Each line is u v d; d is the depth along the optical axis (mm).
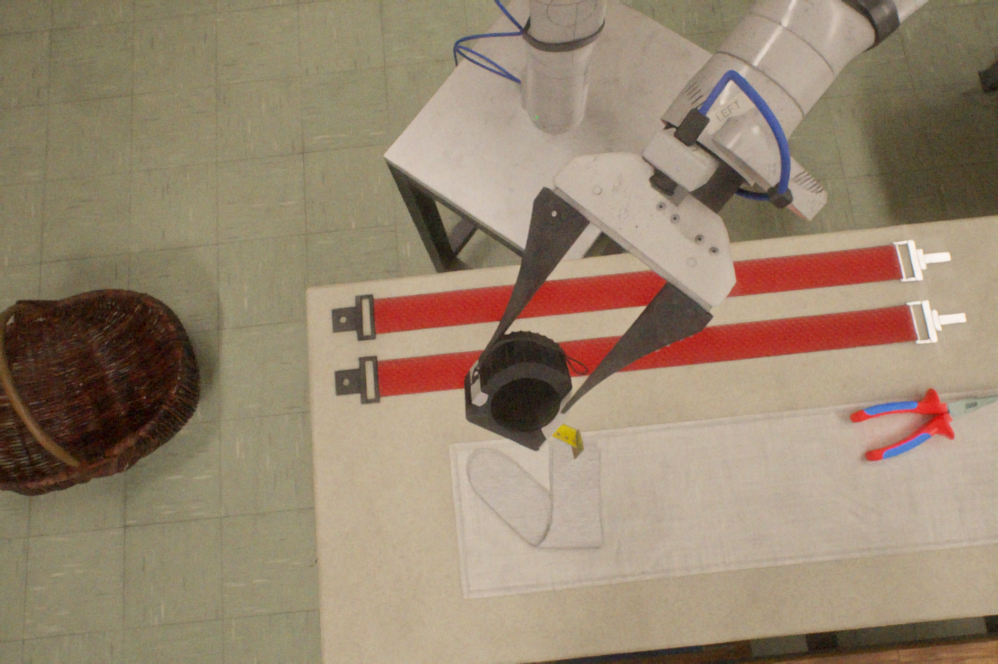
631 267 882
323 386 860
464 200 1028
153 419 1397
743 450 829
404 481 833
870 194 1676
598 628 792
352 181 1719
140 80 1796
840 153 1701
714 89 353
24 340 1521
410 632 796
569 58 861
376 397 851
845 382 844
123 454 1407
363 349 868
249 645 1496
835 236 883
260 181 1726
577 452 547
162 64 1804
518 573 806
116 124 1771
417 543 817
